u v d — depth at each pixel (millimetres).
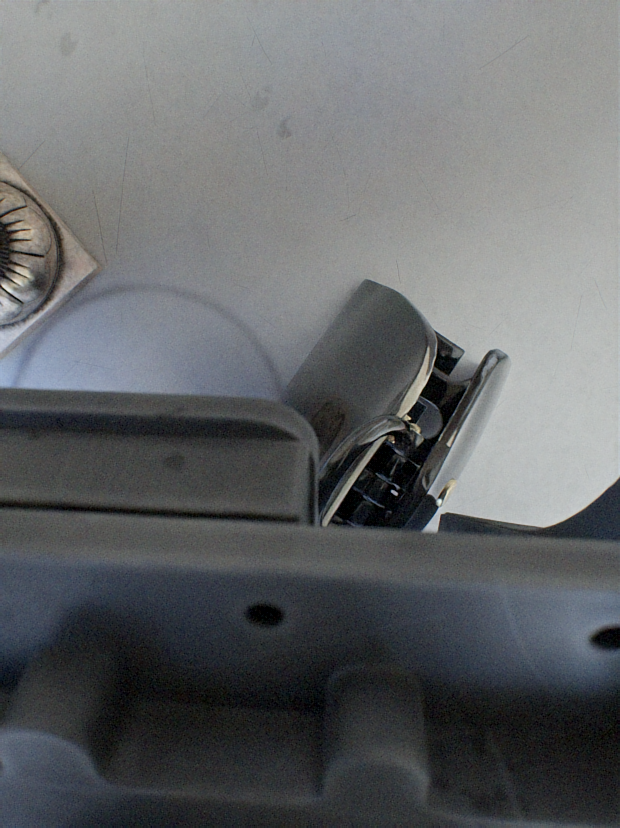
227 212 171
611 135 170
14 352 175
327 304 175
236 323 175
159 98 168
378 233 173
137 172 170
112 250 172
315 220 172
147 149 169
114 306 174
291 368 177
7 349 171
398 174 171
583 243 174
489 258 174
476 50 167
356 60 167
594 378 178
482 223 173
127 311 174
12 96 167
